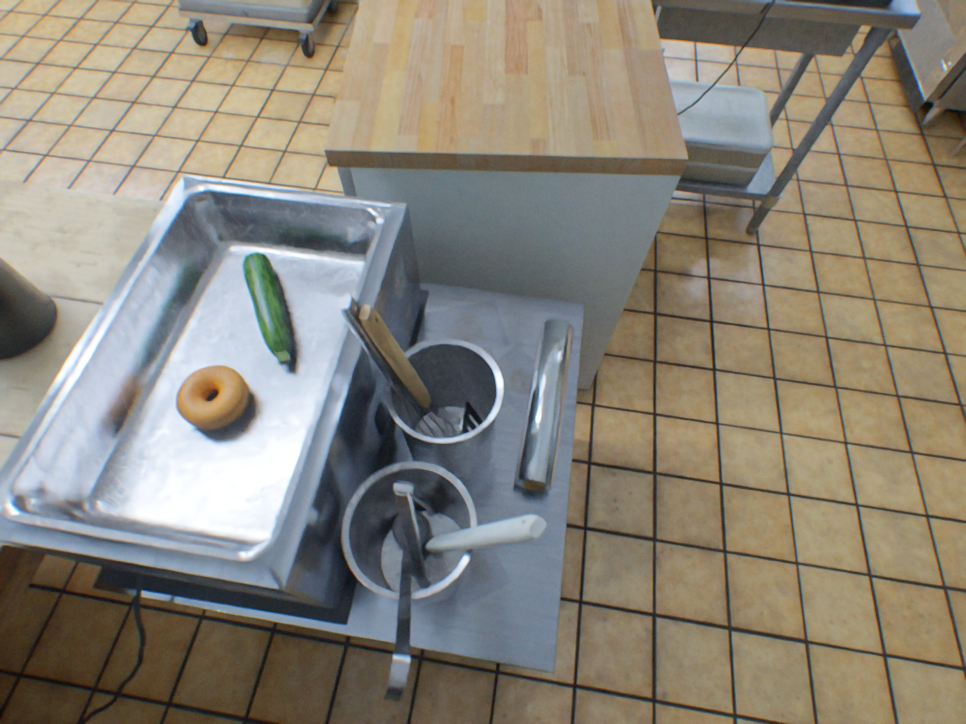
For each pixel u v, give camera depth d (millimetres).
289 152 2290
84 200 963
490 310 1048
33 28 2718
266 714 1304
